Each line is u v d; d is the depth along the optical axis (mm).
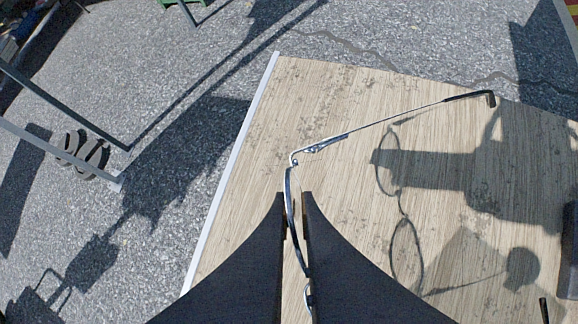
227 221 217
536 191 176
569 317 134
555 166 178
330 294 60
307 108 240
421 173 202
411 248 184
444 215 187
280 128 238
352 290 61
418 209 193
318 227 92
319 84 247
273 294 62
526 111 200
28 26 2085
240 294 61
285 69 261
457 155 201
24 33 2065
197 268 208
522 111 201
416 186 199
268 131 239
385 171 208
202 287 63
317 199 210
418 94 226
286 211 104
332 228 91
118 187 1307
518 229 170
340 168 215
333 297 59
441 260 176
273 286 64
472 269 169
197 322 52
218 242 212
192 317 53
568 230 151
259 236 87
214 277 67
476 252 173
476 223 180
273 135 237
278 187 219
